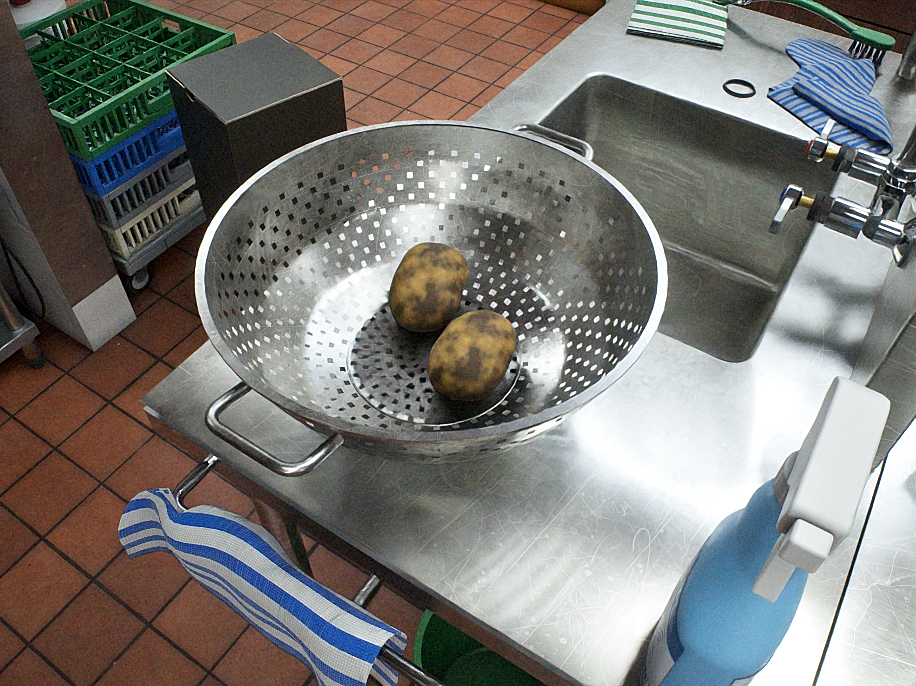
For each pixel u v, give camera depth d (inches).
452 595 21.85
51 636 55.35
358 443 19.78
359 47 116.15
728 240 44.38
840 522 11.83
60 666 53.90
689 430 25.88
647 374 27.51
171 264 82.74
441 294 26.28
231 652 55.02
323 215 27.78
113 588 58.03
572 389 24.23
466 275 27.61
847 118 38.38
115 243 73.88
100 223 72.41
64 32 78.11
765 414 26.38
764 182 40.73
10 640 55.02
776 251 43.02
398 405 25.32
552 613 21.53
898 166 27.65
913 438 25.80
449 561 22.56
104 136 66.11
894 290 26.37
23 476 64.51
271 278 26.20
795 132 38.46
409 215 29.12
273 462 18.32
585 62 42.78
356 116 103.01
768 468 24.89
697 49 44.18
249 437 25.38
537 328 27.27
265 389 19.31
